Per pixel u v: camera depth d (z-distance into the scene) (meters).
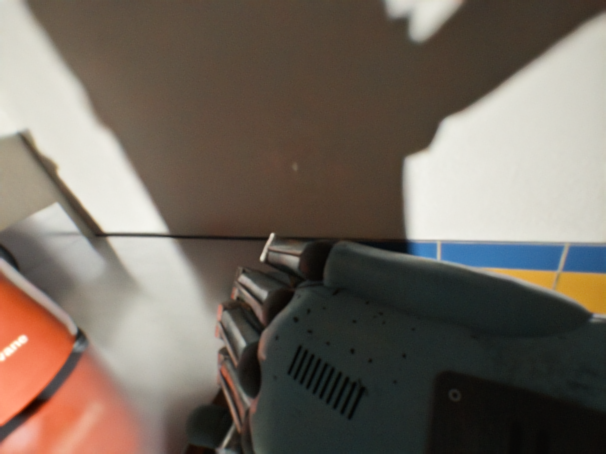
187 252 0.564
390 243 0.478
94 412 0.326
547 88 0.306
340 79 0.368
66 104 0.552
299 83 0.388
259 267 0.472
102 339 0.420
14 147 0.642
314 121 0.410
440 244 0.448
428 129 0.367
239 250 0.527
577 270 0.400
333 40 0.346
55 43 0.482
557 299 0.081
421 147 0.382
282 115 0.421
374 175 0.426
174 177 0.566
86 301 0.508
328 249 0.104
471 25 0.298
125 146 0.563
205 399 0.307
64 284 0.574
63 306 0.512
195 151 0.512
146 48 0.433
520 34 0.290
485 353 0.077
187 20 0.390
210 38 0.393
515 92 0.317
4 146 0.627
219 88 0.430
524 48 0.295
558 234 0.386
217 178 0.530
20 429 0.330
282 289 0.108
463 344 0.079
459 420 0.073
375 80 0.356
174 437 0.283
